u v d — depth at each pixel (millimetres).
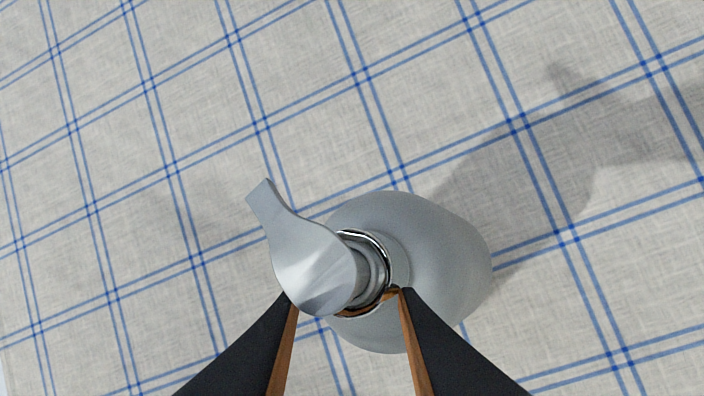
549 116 286
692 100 264
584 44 284
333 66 330
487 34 301
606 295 268
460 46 305
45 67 409
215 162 350
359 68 324
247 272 335
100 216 377
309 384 314
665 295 260
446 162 301
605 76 279
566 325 273
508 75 295
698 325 254
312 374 314
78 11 404
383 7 323
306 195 327
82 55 398
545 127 286
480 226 291
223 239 343
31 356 385
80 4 404
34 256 393
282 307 151
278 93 340
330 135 326
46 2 416
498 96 295
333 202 321
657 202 265
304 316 319
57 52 406
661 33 272
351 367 307
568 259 275
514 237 285
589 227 274
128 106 379
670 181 264
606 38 280
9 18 427
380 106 317
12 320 394
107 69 388
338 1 333
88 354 368
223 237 343
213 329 338
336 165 323
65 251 384
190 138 359
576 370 269
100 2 397
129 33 385
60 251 386
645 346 260
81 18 402
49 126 401
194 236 350
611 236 270
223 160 349
